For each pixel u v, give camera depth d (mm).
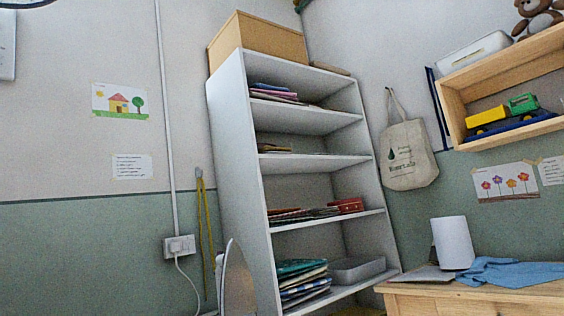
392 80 1630
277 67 1465
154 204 1232
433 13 1463
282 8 2100
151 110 1331
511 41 1175
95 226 1088
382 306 1616
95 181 1126
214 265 1275
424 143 1437
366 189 1700
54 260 993
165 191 1273
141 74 1348
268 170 1481
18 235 957
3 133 1002
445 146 1367
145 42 1402
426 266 1381
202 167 1406
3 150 990
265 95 1324
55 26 1187
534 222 1160
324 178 1864
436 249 1265
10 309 902
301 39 1582
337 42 1933
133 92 1303
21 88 1066
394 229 1615
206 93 1515
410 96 1551
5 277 913
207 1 1700
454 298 993
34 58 1114
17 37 1100
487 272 1053
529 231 1172
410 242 1545
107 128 1201
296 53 1525
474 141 1133
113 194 1151
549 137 1128
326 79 1681
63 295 983
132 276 1116
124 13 1378
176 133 1373
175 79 1444
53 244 1003
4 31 1056
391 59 1636
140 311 1101
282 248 1533
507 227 1227
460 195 1364
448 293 976
